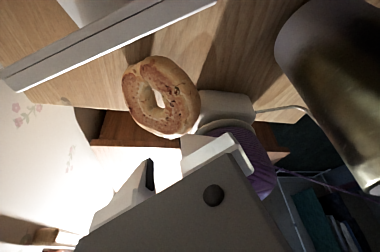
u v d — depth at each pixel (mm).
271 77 212
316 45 117
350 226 2361
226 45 173
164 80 155
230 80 211
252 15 152
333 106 102
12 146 218
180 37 163
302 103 257
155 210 55
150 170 101
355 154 90
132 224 56
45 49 74
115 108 236
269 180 157
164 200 56
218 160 56
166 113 176
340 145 101
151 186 92
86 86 202
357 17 106
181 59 182
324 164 2777
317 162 2677
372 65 88
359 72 91
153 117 184
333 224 2289
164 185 724
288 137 1945
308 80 121
